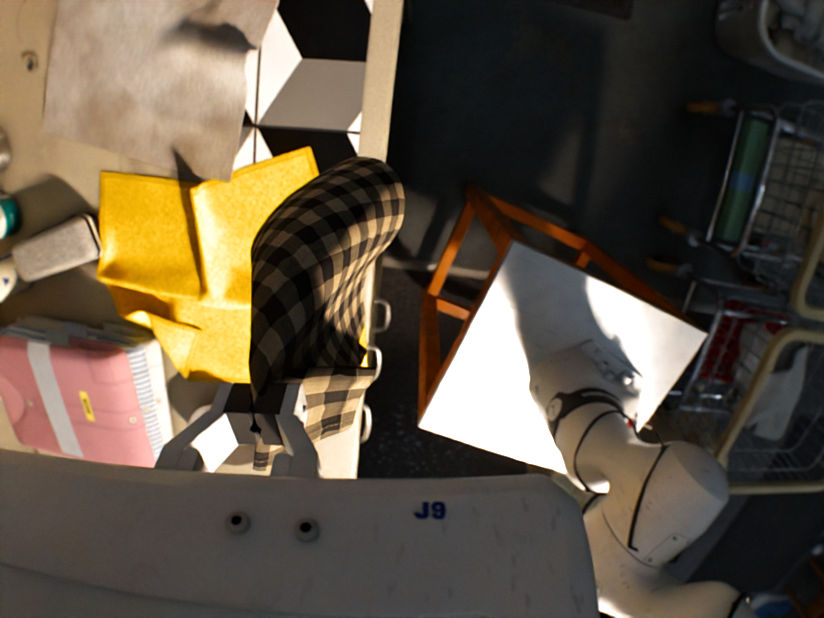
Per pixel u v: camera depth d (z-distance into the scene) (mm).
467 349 746
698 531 388
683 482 393
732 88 1131
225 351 606
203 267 528
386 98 462
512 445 829
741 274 1391
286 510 107
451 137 1280
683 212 1319
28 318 576
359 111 467
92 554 92
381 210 262
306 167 495
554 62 1162
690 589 368
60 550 91
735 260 1371
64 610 81
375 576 93
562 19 1106
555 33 1126
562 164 1290
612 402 616
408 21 1118
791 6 861
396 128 1277
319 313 210
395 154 1311
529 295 699
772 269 1372
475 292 1487
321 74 450
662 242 1368
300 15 423
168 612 85
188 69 445
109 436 562
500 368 758
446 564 95
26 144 490
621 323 710
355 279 278
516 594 89
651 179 1284
